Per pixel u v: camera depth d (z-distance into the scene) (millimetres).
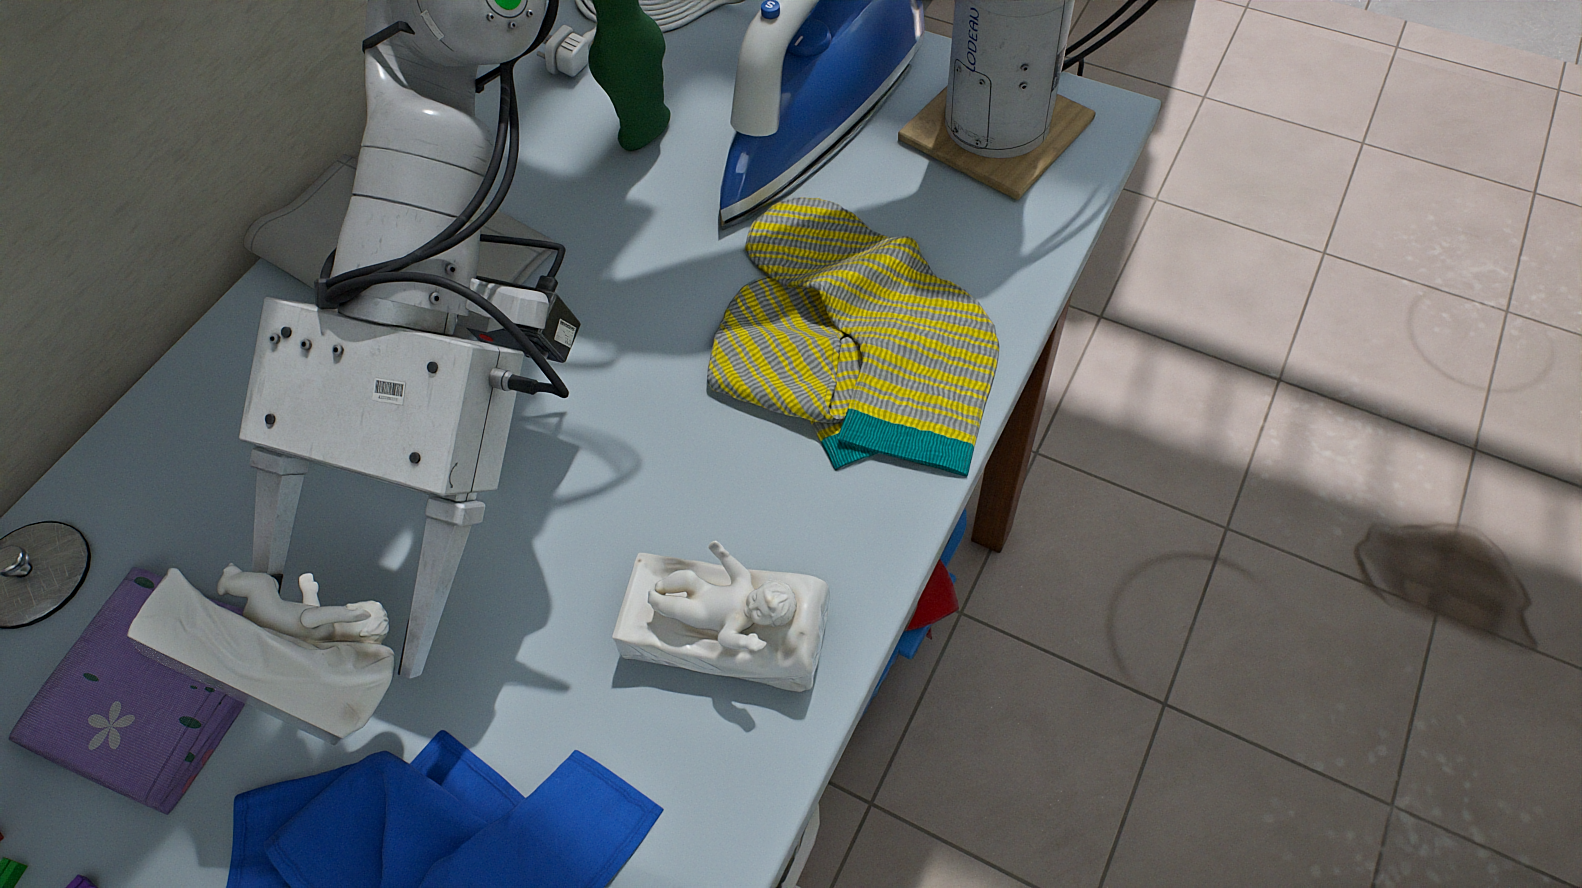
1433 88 2139
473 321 697
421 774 673
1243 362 1811
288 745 705
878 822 1441
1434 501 1662
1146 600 1594
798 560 762
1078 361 1824
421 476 591
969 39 867
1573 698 1495
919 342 838
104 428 843
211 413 847
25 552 760
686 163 973
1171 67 2199
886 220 928
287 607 616
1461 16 2249
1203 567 1618
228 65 865
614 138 993
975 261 900
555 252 922
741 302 880
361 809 667
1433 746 1468
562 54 1015
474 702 716
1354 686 1515
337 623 626
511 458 815
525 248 915
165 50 813
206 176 885
